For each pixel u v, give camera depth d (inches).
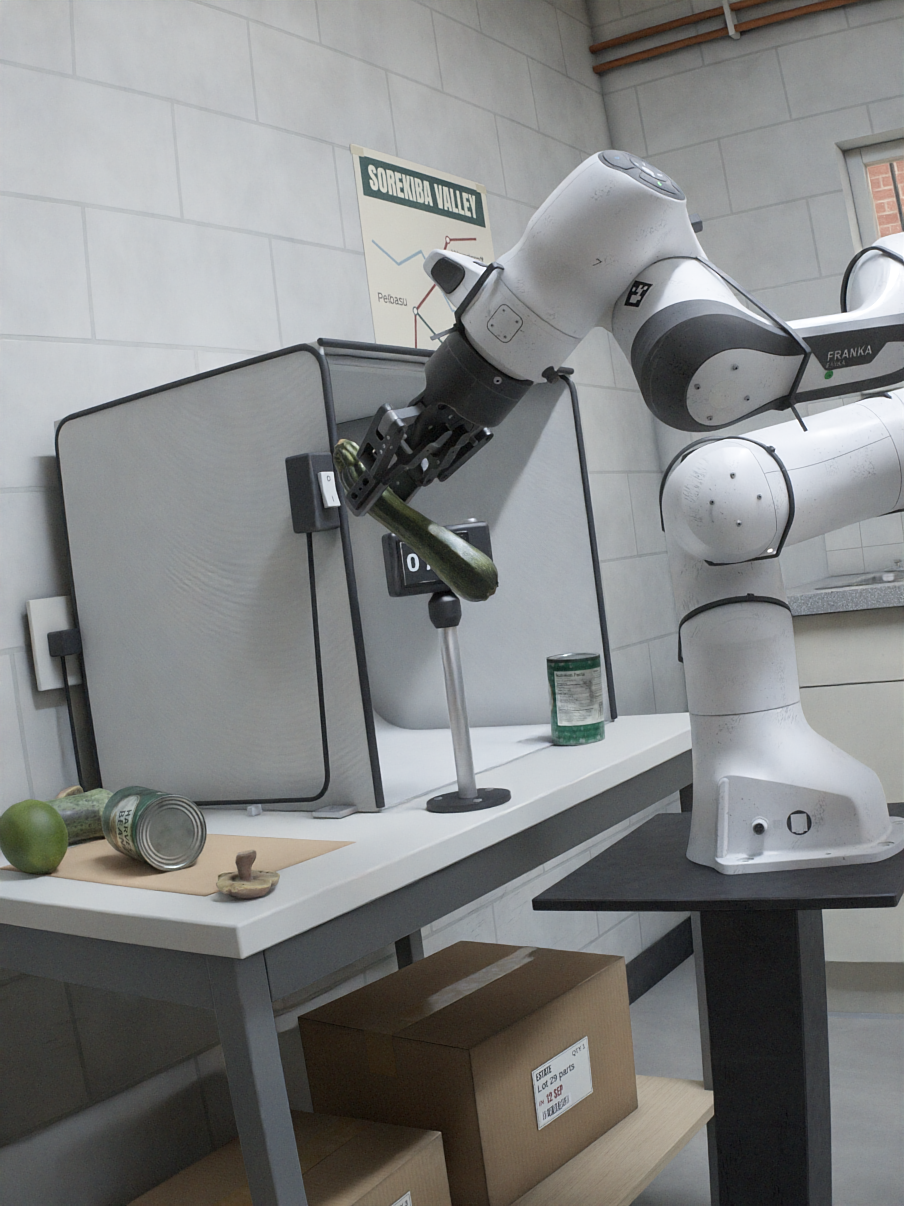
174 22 73.68
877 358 35.79
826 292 114.17
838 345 34.96
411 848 45.14
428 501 76.21
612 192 33.72
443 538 40.36
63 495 62.45
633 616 118.31
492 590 40.36
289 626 54.55
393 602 78.47
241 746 56.97
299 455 51.27
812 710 96.73
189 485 57.19
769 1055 45.93
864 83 108.89
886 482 44.36
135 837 45.13
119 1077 64.12
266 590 55.10
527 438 71.87
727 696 45.48
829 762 44.73
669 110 120.84
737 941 46.26
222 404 55.53
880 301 35.93
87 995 63.10
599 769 56.50
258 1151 39.08
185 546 57.71
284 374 53.31
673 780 65.98
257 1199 39.45
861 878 40.93
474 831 47.90
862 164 113.47
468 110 102.08
